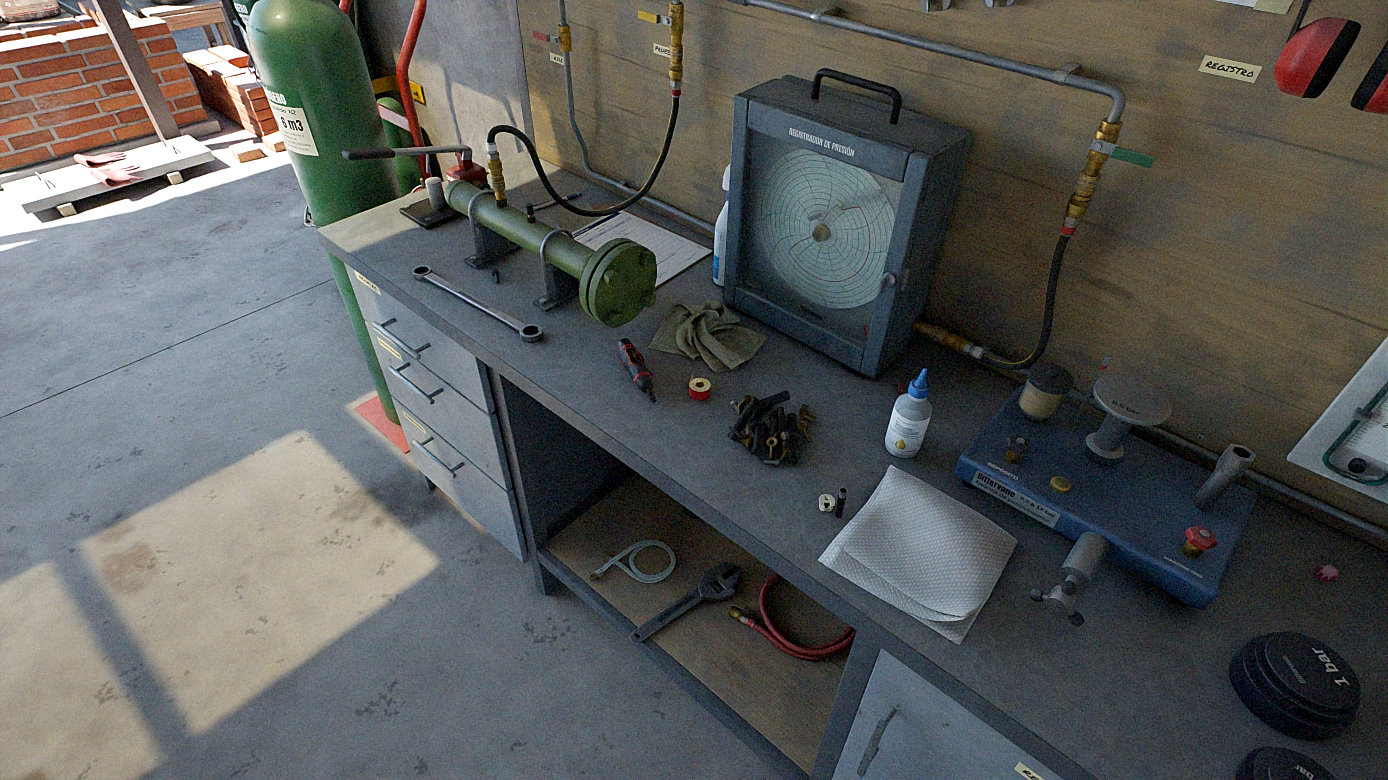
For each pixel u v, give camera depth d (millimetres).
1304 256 908
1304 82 736
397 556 1981
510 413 1467
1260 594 958
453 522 2071
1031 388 1082
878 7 1106
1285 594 959
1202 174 936
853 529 1006
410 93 1732
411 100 1741
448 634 1815
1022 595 947
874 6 1109
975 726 903
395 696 1696
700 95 1422
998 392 1243
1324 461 984
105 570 1930
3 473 2167
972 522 979
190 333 2679
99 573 1923
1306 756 780
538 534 1745
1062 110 1007
